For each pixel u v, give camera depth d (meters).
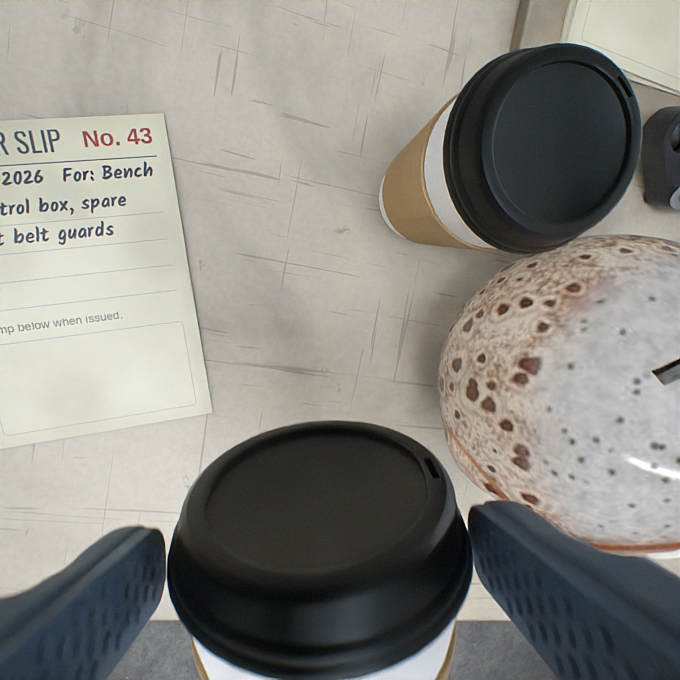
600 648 0.053
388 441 0.113
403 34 0.230
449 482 0.095
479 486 0.202
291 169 0.228
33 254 0.208
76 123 0.204
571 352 0.157
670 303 0.151
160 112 0.212
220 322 0.233
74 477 0.229
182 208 0.220
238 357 0.237
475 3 0.235
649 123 0.248
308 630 0.073
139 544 0.089
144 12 0.204
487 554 0.091
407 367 0.259
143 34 0.206
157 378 0.229
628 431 0.148
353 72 0.228
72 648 0.064
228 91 0.217
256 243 0.230
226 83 0.216
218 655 0.077
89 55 0.202
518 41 0.234
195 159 0.218
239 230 0.228
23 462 0.223
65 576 0.072
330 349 0.247
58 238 0.210
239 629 0.076
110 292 0.218
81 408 0.223
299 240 0.235
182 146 0.216
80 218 0.210
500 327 0.180
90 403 0.224
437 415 0.267
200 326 0.231
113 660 0.075
